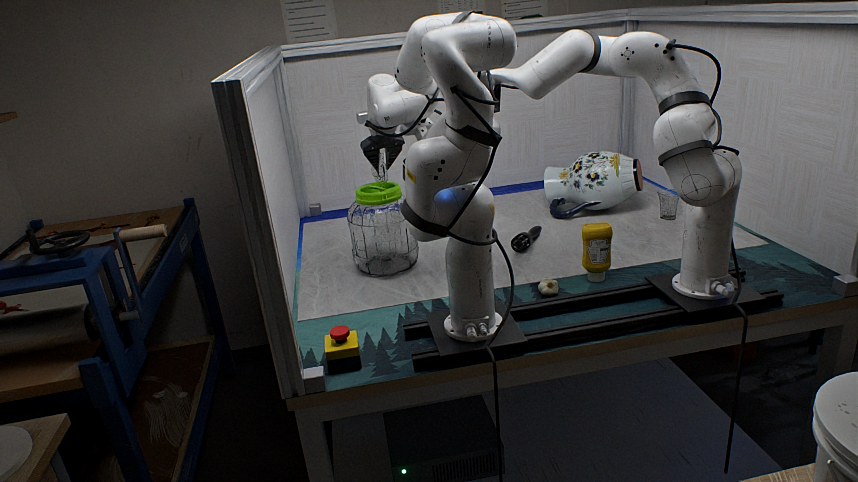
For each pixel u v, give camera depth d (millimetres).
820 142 1370
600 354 1227
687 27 1799
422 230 1062
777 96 1480
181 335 2748
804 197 1442
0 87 2240
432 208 1051
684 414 1900
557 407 1990
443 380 1170
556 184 1886
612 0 2579
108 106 2337
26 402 1336
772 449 2035
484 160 1043
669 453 1750
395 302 1443
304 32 2380
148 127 2394
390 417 1857
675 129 1110
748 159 1619
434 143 1018
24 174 2366
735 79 1622
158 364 2443
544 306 1305
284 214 1613
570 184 1855
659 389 2028
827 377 1384
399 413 1871
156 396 2229
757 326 1272
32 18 2180
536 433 1882
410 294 1475
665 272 1461
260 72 1271
